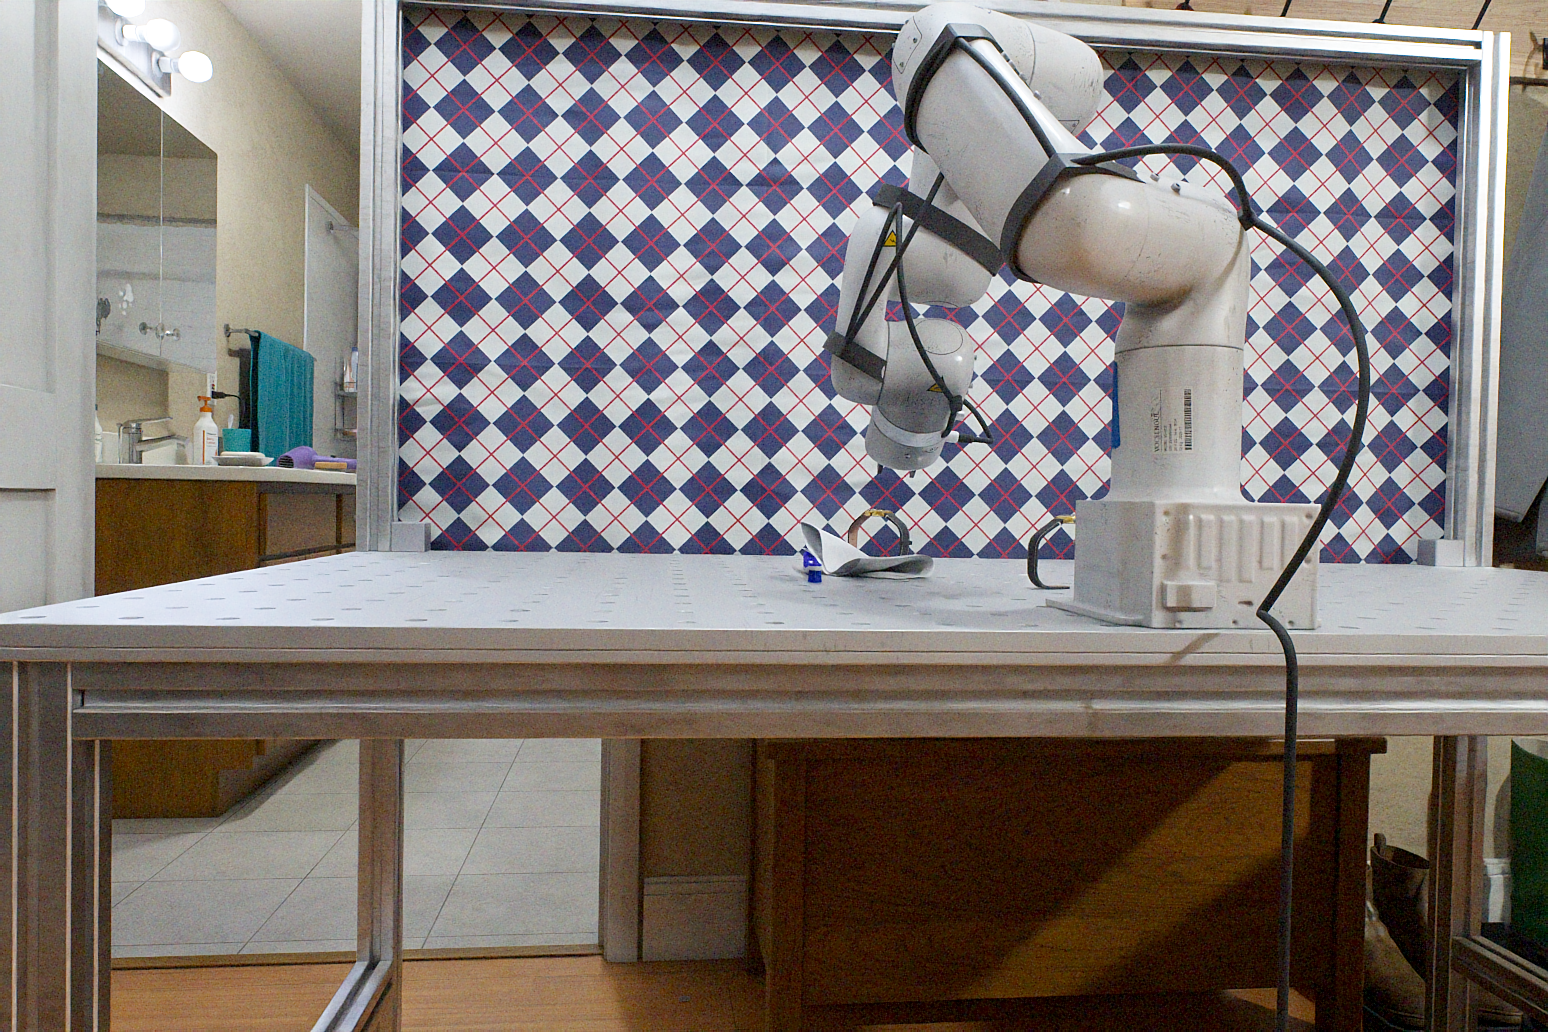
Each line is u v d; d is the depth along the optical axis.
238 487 2.429
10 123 1.420
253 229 3.717
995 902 1.439
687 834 1.753
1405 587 0.977
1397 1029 1.498
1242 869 1.479
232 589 0.736
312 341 4.371
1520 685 0.626
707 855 1.758
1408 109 1.400
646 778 1.743
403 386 1.284
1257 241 1.384
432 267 1.280
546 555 1.229
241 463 2.458
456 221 1.281
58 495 1.533
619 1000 1.600
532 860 2.196
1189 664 0.595
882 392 0.890
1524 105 1.896
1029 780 1.440
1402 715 0.619
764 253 1.315
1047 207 0.608
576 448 1.310
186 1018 1.521
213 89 3.356
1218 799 1.473
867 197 1.334
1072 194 0.601
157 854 2.188
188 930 1.815
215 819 2.428
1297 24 1.330
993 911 1.439
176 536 2.416
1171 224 0.619
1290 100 1.382
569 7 1.267
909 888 1.425
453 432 1.287
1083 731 0.600
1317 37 1.342
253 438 3.641
